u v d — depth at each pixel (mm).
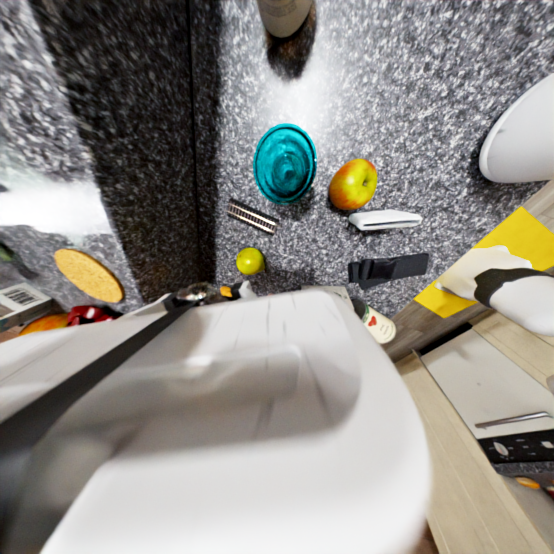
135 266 206
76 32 105
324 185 270
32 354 65
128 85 163
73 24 103
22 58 101
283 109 226
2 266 252
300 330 54
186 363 50
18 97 114
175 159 246
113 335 69
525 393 952
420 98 198
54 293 272
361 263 320
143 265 218
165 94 200
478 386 1148
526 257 409
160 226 260
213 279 447
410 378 1617
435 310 550
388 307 391
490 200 242
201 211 337
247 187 294
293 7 154
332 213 293
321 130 232
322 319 57
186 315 75
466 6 160
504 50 170
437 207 259
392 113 210
